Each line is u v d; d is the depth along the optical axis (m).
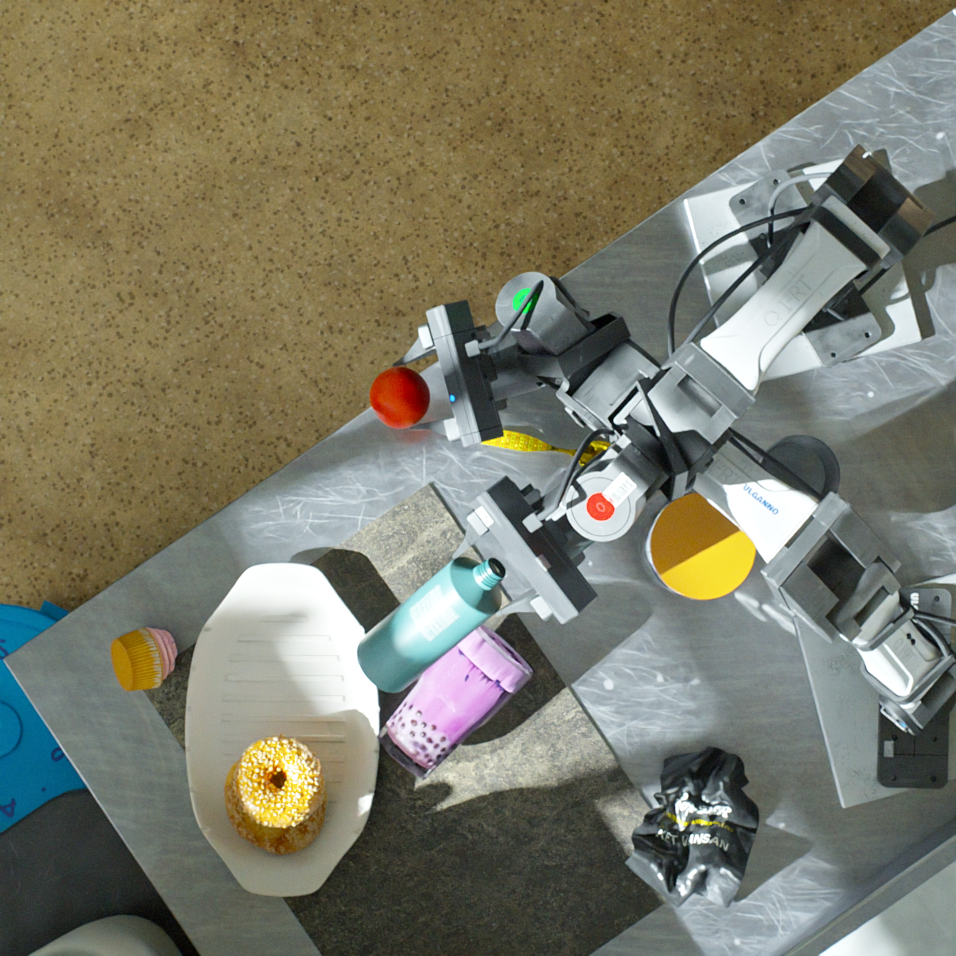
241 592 2.272
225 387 3.211
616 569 2.304
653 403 1.846
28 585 3.196
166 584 2.303
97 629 2.301
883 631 1.998
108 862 2.481
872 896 2.217
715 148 3.229
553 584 1.821
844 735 2.284
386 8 3.240
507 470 2.309
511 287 1.988
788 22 3.239
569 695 2.294
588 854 2.286
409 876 2.284
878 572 1.936
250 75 3.235
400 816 2.288
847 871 2.287
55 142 3.230
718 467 1.931
